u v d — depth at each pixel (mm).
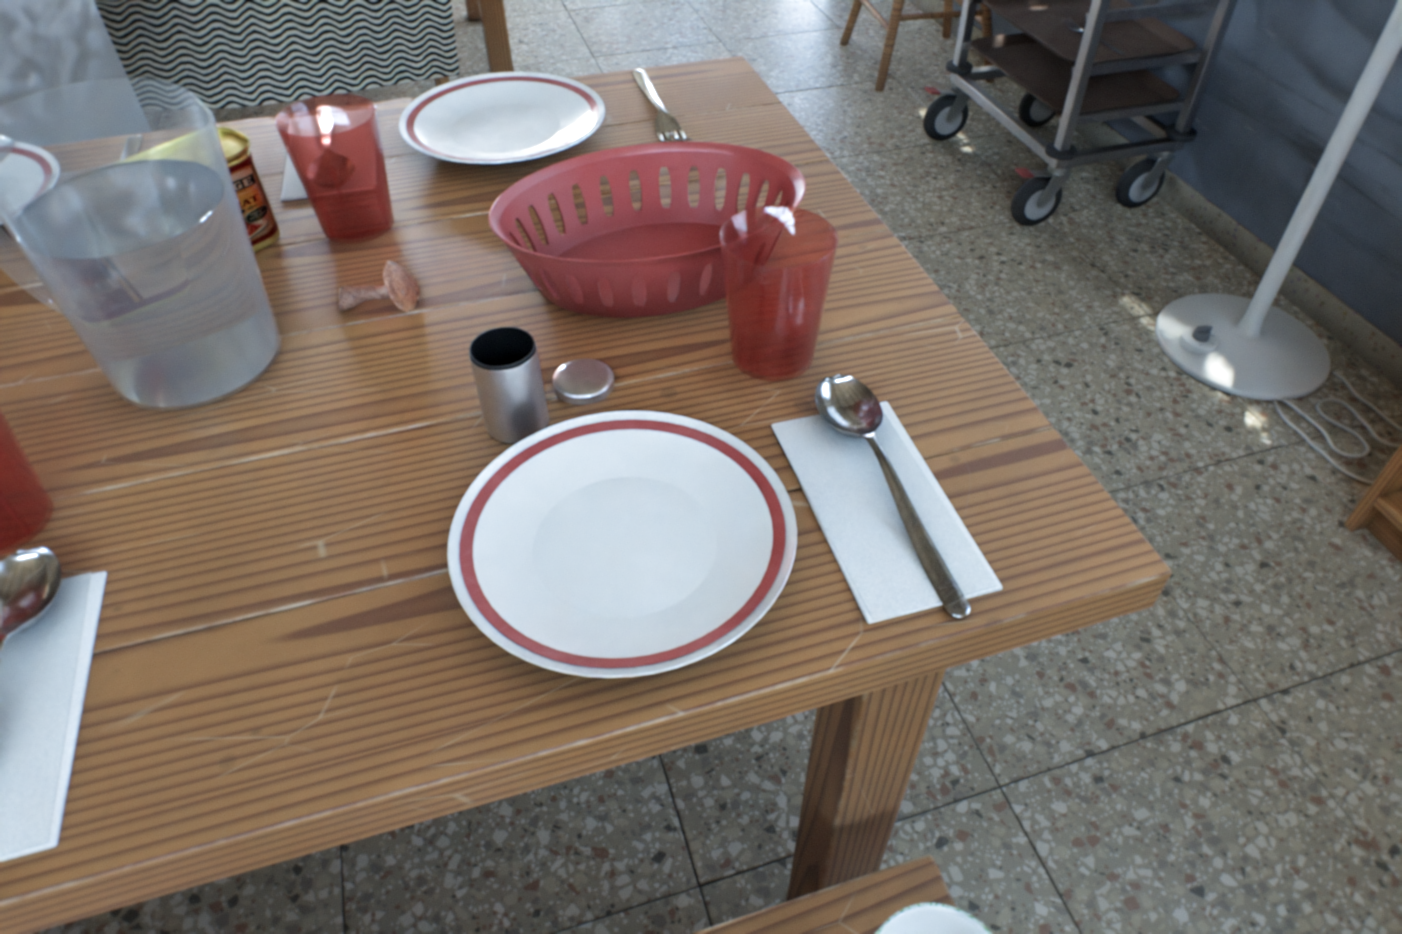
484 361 585
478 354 577
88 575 515
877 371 647
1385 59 1428
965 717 1271
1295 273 1932
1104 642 1357
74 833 416
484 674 476
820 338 673
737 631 474
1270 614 1393
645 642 476
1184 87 2117
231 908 1088
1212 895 1103
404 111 886
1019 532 545
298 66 2063
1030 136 2104
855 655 486
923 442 598
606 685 472
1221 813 1175
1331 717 1272
